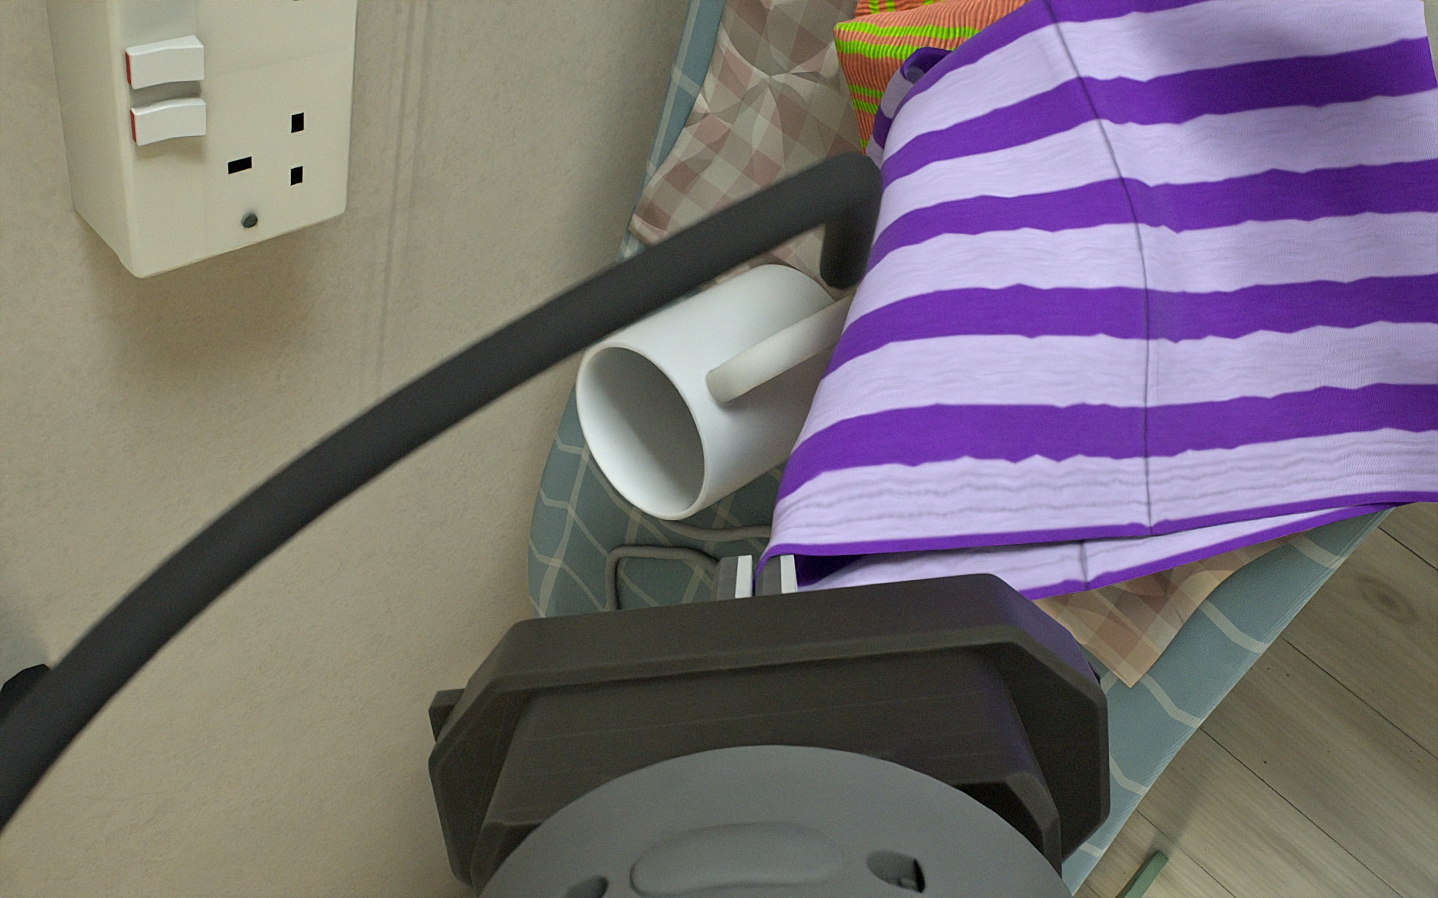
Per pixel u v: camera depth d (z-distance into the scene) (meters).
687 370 0.468
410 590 0.803
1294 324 0.383
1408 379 0.375
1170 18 0.375
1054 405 0.339
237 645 0.695
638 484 0.523
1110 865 1.759
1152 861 1.669
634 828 0.142
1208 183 0.385
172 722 0.698
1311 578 0.431
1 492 0.497
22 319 0.451
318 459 0.078
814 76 0.486
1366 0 0.339
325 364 0.594
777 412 0.491
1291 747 1.478
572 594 0.771
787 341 0.450
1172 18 0.375
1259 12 0.356
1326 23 0.344
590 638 0.223
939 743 0.182
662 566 0.693
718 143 0.534
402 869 1.140
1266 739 1.498
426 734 0.976
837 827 0.137
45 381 0.477
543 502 0.752
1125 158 0.373
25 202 0.422
